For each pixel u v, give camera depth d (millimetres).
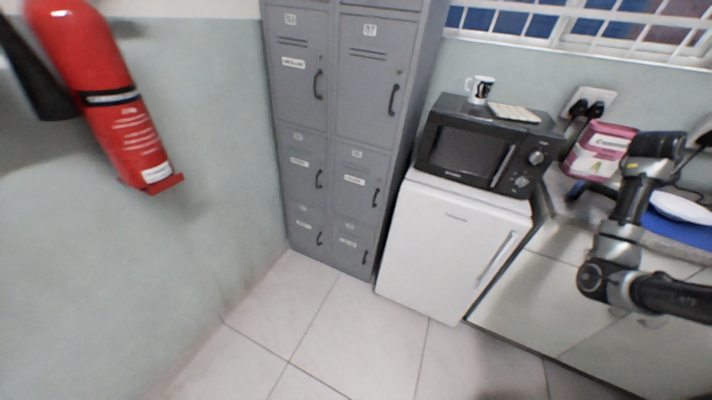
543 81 998
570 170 976
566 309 998
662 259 752
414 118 1070
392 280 1307
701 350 859
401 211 1023
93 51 438
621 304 514
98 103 476
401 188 961
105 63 457
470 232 939
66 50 419
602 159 910
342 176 1125
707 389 933
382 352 1233
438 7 781
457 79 1117
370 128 935
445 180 993
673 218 793
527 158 823
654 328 840
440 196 913
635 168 567
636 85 896
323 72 890
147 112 558
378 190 1075
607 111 968
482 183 934
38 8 386
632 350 975
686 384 959
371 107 887
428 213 972
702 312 381
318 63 879
